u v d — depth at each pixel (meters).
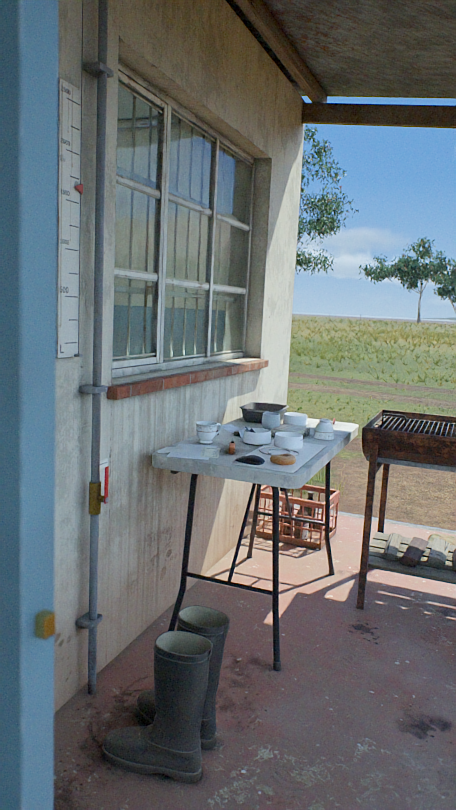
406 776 1.722
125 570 2.237
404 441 2.514
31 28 0.425
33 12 0.425
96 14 1.747
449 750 1.835
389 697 2.076
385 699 2.064
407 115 3.431
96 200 1.775
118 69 1.874
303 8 2.653
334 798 1.631
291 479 1.994
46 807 0.538
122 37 1.876
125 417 2.125
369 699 2.060
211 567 3.037
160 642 1.683
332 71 3.325
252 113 2.919
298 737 1.858
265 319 3.412
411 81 3.322
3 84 0.428
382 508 3.098
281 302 3.654
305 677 2.165
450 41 2.766
